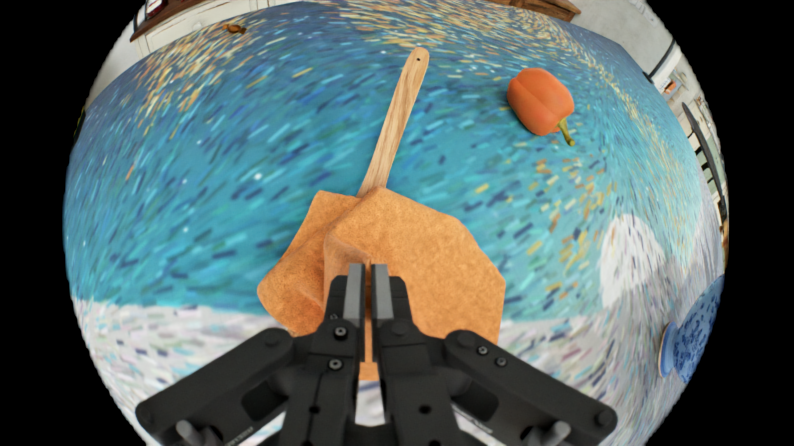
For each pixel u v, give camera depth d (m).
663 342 0.241
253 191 0.231
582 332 0.235
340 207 0.219
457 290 0.228
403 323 0.080
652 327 0.254
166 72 0.268
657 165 0.401
